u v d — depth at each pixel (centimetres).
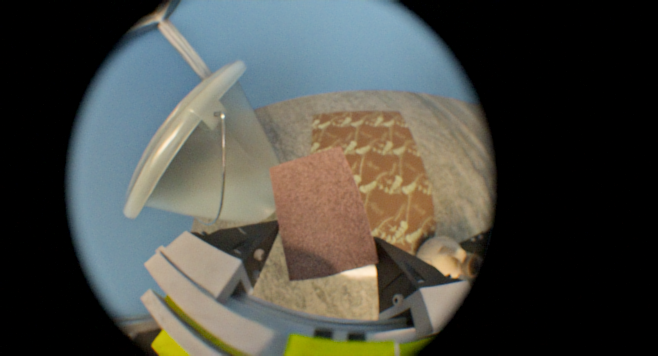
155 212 28.5
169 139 6.1
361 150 27.8
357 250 7.4
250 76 40.9
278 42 27.2
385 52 20.2
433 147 19.0
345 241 7.9
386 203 21.0
